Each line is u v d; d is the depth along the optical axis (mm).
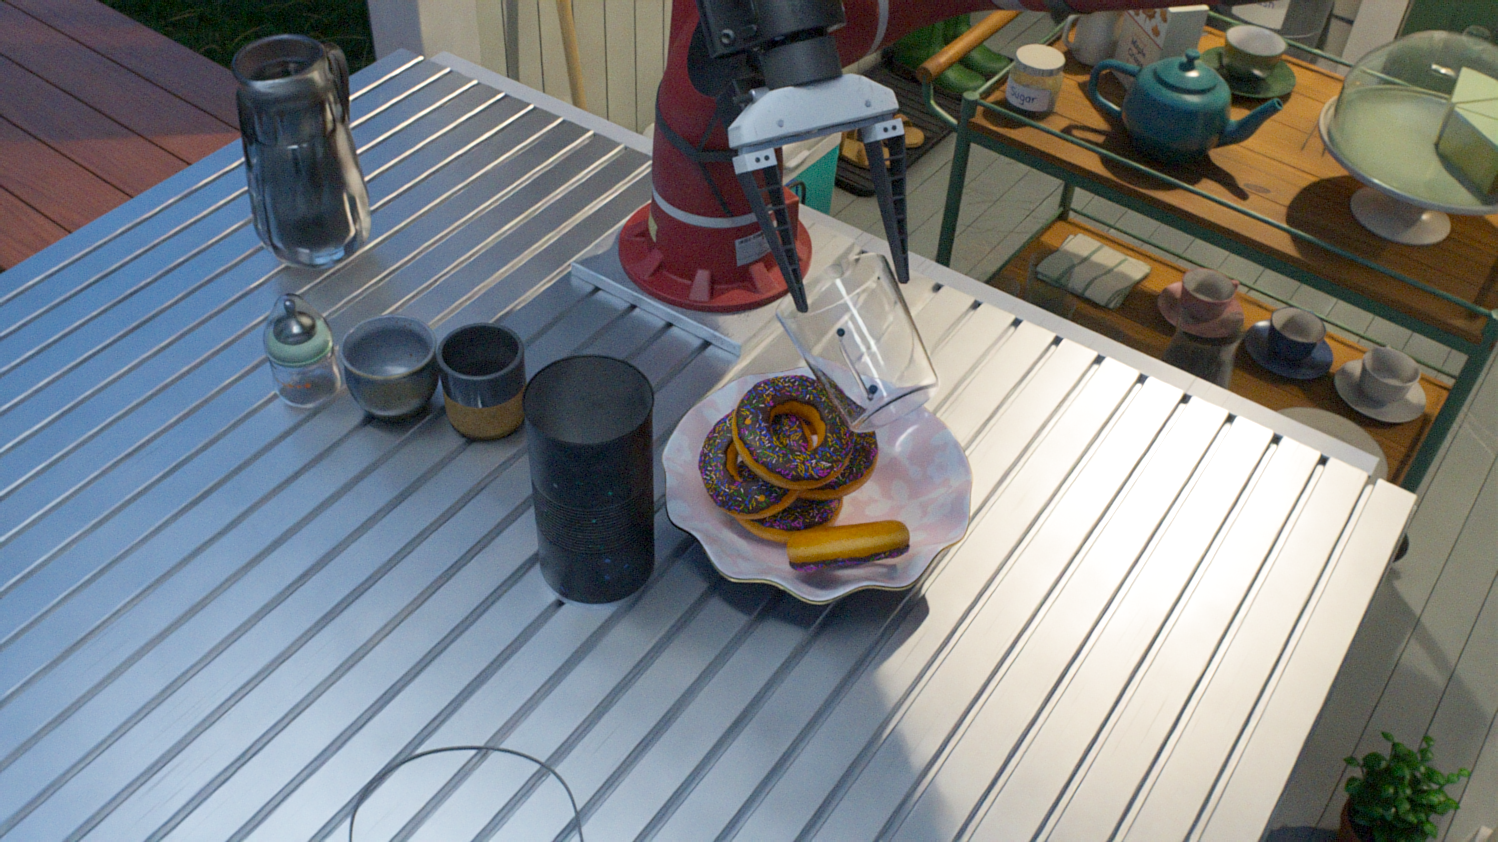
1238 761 1090
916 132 3274
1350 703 2183
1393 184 1590
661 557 1215
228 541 1206
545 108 1730
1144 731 1106
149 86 2263
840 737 1091
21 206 2017
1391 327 2868
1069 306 2234
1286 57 2005
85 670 1103
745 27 1008
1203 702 1128
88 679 1097
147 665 1110
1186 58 1718
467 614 1162
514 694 1107
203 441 1291
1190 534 1260
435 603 1168
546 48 2445
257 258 1489
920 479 1260
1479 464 2585
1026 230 3053
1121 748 1094
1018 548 1255
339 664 1120
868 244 1556
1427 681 2219
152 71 2297
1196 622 1187
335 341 1399
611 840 1019
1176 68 1725
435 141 1677
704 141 1293
